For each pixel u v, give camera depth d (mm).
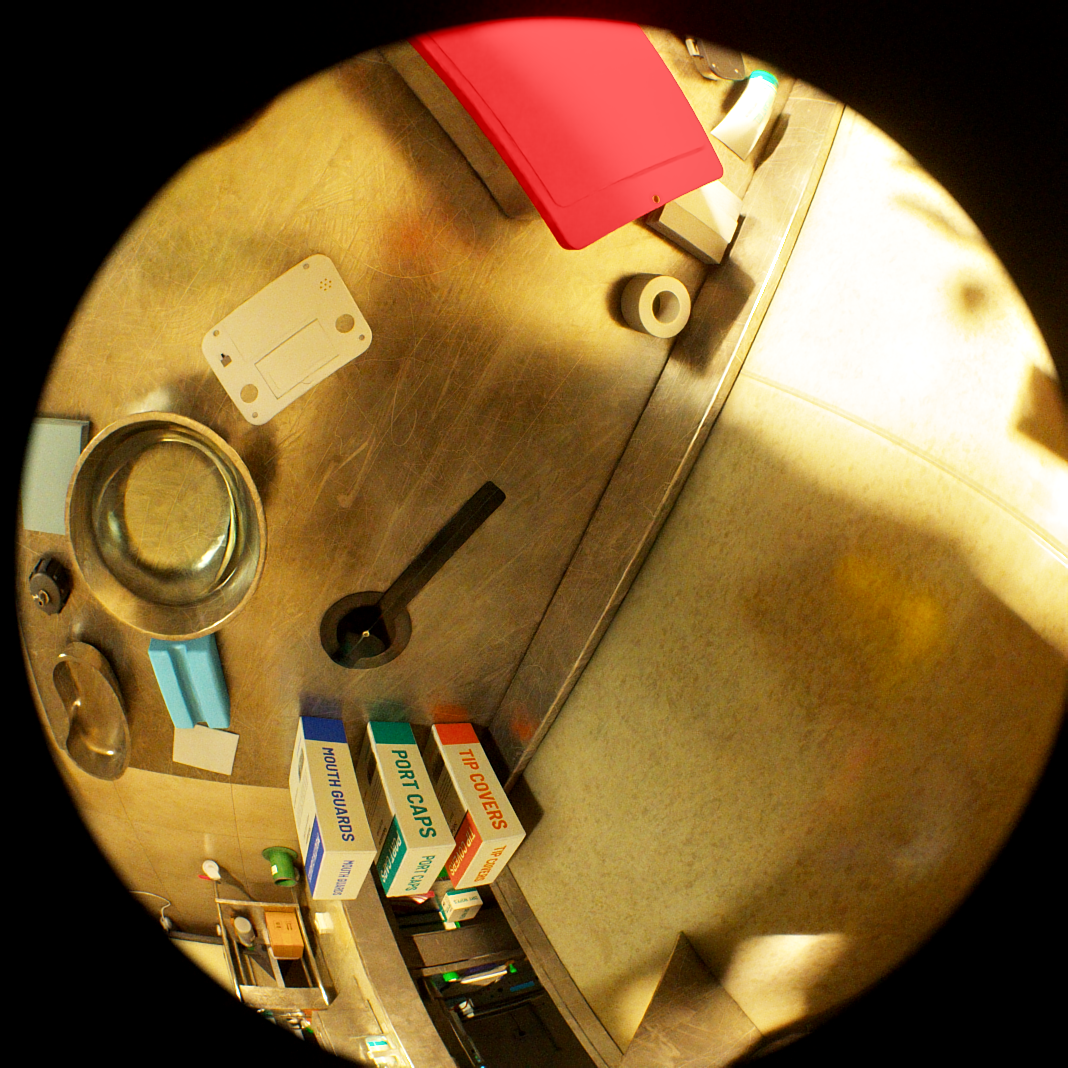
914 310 218
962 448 196
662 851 327
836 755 239
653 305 356
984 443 183
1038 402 147
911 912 158
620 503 414
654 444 390
